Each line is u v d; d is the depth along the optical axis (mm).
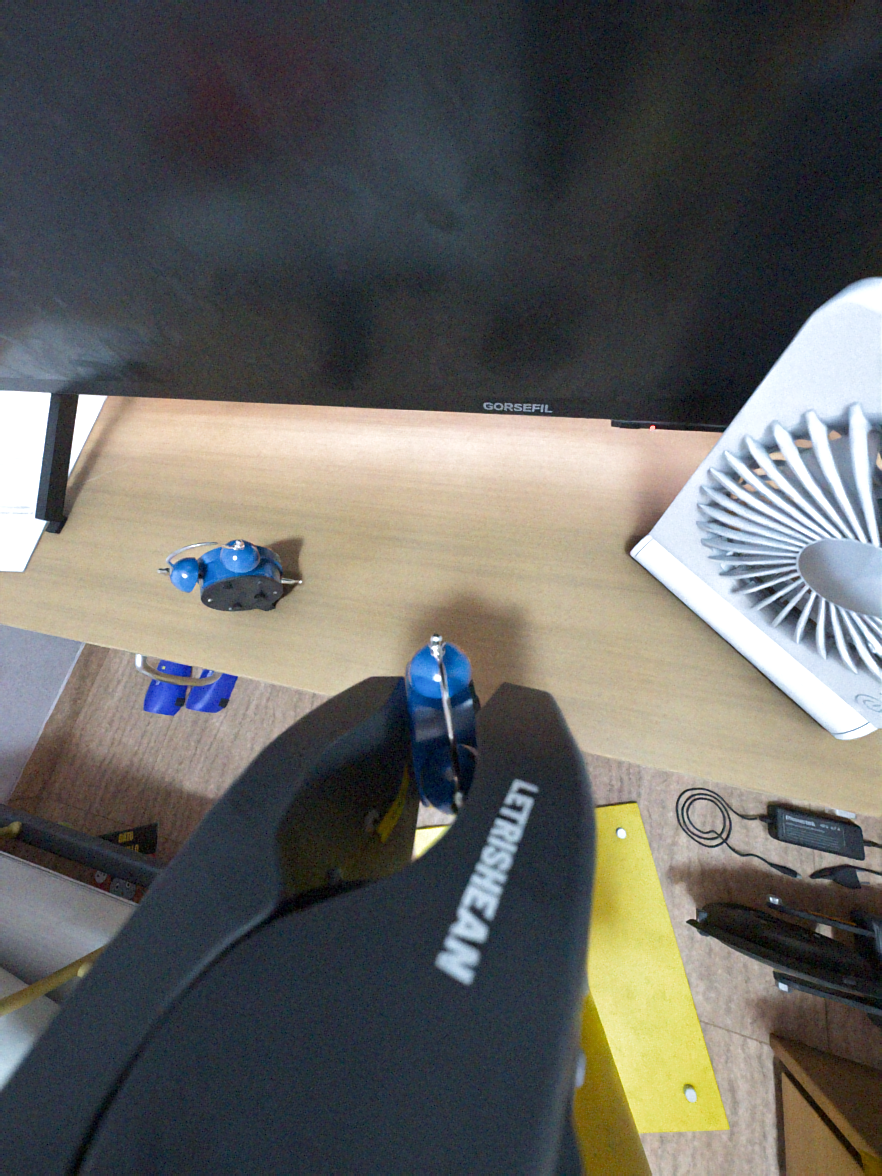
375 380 260
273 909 64
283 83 140
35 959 537
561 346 211
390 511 327
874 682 186
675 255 164
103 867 724
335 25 126
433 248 180
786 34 111
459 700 145
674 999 729
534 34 120
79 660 1114
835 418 133
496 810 76
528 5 115
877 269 155
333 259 193
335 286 206
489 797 79
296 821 83
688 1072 695
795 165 134
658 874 804
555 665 265
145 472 387
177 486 374
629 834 824
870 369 118
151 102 152
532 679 264
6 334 292
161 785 1028
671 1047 708
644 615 267
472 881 64
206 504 361
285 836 79
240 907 63
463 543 307
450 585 297
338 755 100
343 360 250
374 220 174
